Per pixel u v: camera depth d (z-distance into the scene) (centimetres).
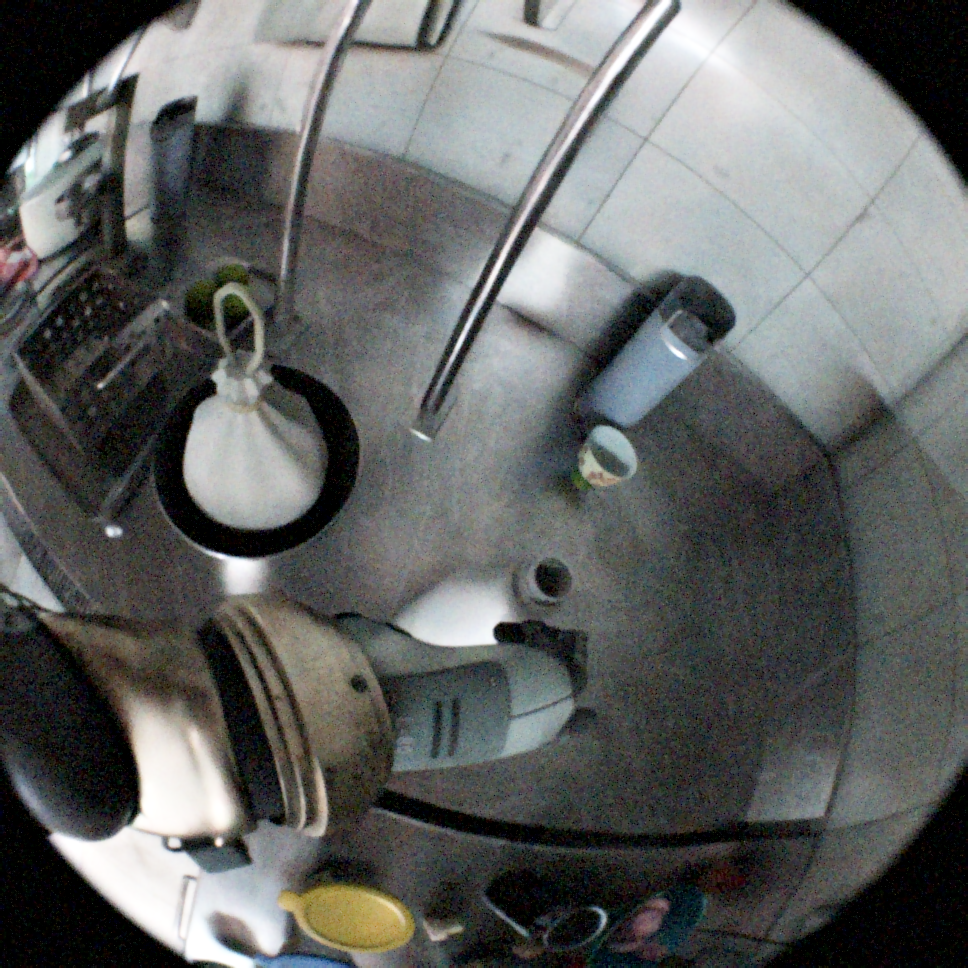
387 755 7.8
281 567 33.7
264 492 27.2
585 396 53.8
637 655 42.8
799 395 56.7
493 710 10.5
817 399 55.3
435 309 57.0
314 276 51.8
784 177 32.3
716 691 44.2
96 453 27.9
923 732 16.3
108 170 23.3
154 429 33.3
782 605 56.0
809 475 62.6
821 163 26.8
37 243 26.2
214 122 44.3
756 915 15.8
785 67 16.6
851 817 18.6
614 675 40.6
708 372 59.0
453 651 11.4
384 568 37.5
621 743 36.8
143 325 27.1
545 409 55.3
